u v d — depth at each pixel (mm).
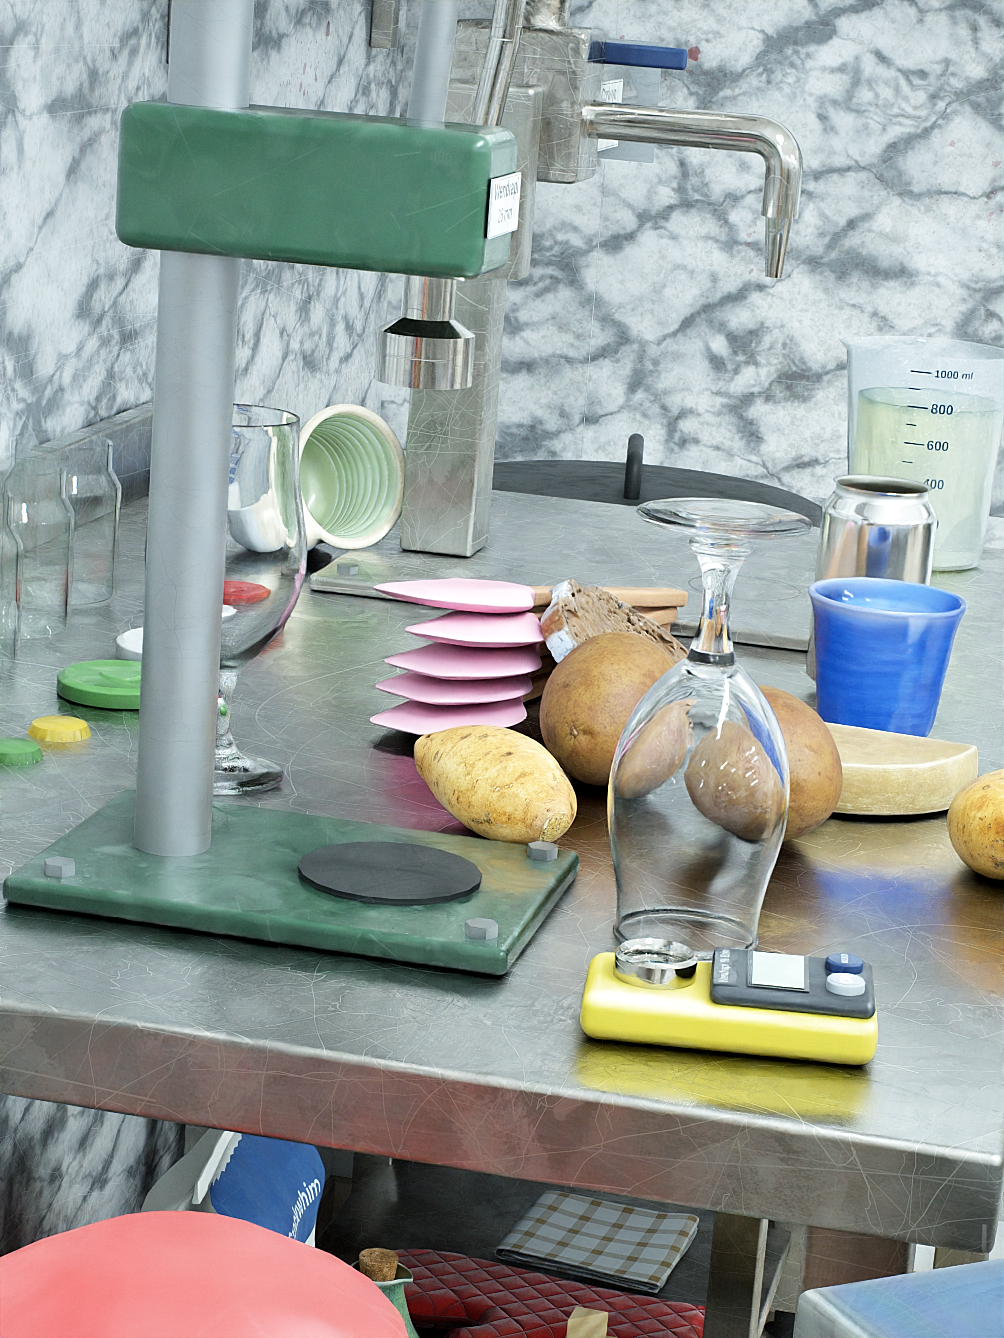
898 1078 1147
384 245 1211
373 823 1417
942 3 2662
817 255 2736
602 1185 1117
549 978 1227
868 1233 1097
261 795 1448
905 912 1345
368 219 1210
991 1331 929
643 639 1517
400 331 1231
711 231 2754
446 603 1551
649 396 2801
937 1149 1085
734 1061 1151
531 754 1387
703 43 2718
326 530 2021
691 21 2716
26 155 1922
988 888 1389
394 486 1999
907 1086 1139
